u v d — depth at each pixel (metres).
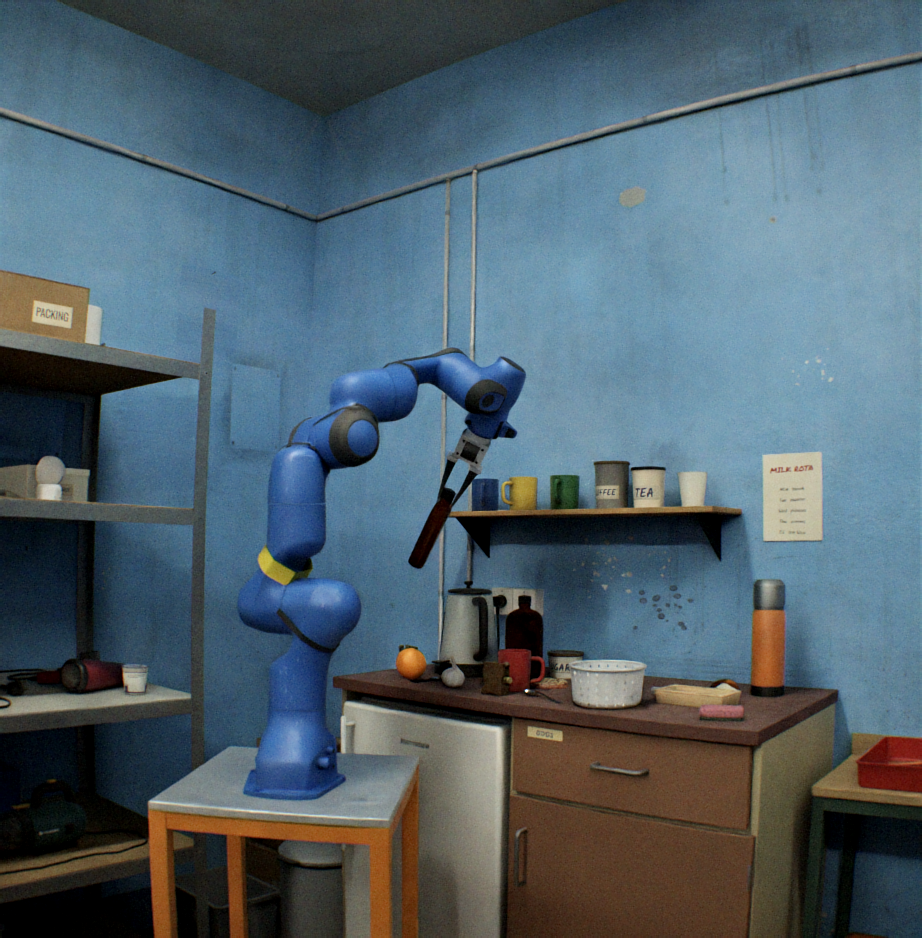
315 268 3.227
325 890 2.294
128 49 2.605
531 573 2.540
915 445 1.915
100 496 2.516
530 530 2.554
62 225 2.435
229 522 2.886
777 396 2.135
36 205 2.367
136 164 2.638
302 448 1.676
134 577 2.592
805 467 2.073
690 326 2.295
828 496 2.036
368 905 2.095
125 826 2.105
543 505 2.534
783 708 1.763
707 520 2.131
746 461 2.172
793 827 1.718
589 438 2.459
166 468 2.704
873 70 2.015
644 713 1.753
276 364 3.074
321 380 3.151
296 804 1.473
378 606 2.893
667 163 2.369
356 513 2.988
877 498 1.962
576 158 2.557
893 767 1.598
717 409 2.232
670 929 1.612
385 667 2.854
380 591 2.893
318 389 3.157
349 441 1.655
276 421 3.065
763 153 2.194
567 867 1.769
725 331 2.233
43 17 2.360
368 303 3.038
